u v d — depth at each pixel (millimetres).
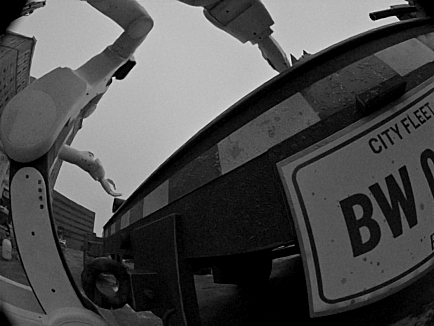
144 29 287
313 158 129
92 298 127
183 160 305
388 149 77
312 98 152
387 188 73
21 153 82
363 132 97
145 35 324
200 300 1302
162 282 214
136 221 404
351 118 111
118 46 307
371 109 91
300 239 115
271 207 155
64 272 113
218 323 729
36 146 112
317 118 143
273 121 184
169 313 164
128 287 191
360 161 96
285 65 220
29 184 103
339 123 120
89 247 1572
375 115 89
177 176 299
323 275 89
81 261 3314
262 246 147
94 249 1581
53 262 103
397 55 58
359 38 97
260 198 167
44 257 91
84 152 571
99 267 171
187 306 173
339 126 119
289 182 139
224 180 212
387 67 76
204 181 238
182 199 267
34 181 114
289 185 138
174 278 197
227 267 1561
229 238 177
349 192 98
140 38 322
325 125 131
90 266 159
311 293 89
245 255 1153
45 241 105
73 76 184
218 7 150
